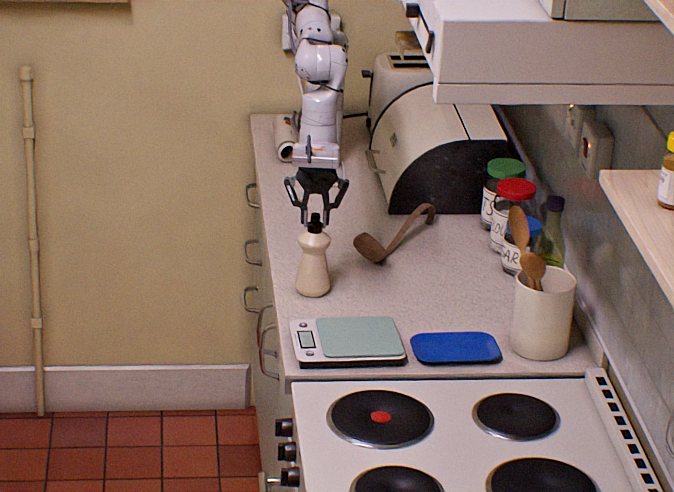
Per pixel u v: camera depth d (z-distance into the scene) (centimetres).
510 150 388.0
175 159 422.4
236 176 426.1
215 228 432.5
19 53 405.6
